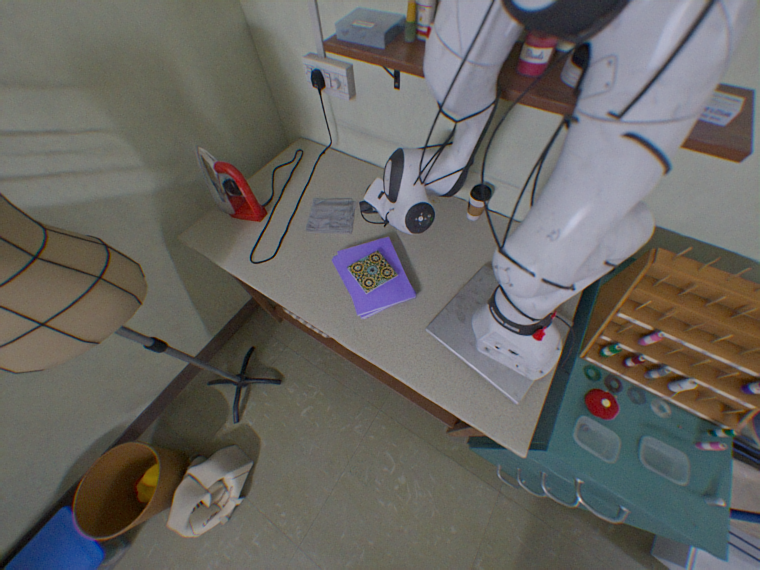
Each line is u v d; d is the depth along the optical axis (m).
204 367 1.106
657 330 0.601
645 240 0.419
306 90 1.006
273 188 1.033
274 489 1.215
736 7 0.212
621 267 0.791
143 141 0.838
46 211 0.734
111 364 1.068
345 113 0.989
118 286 0.621
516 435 0.624
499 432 0.628
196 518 1.091
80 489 1.034
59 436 1.027
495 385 0.663
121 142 0.797
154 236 0.987
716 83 0.248
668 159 0.294
